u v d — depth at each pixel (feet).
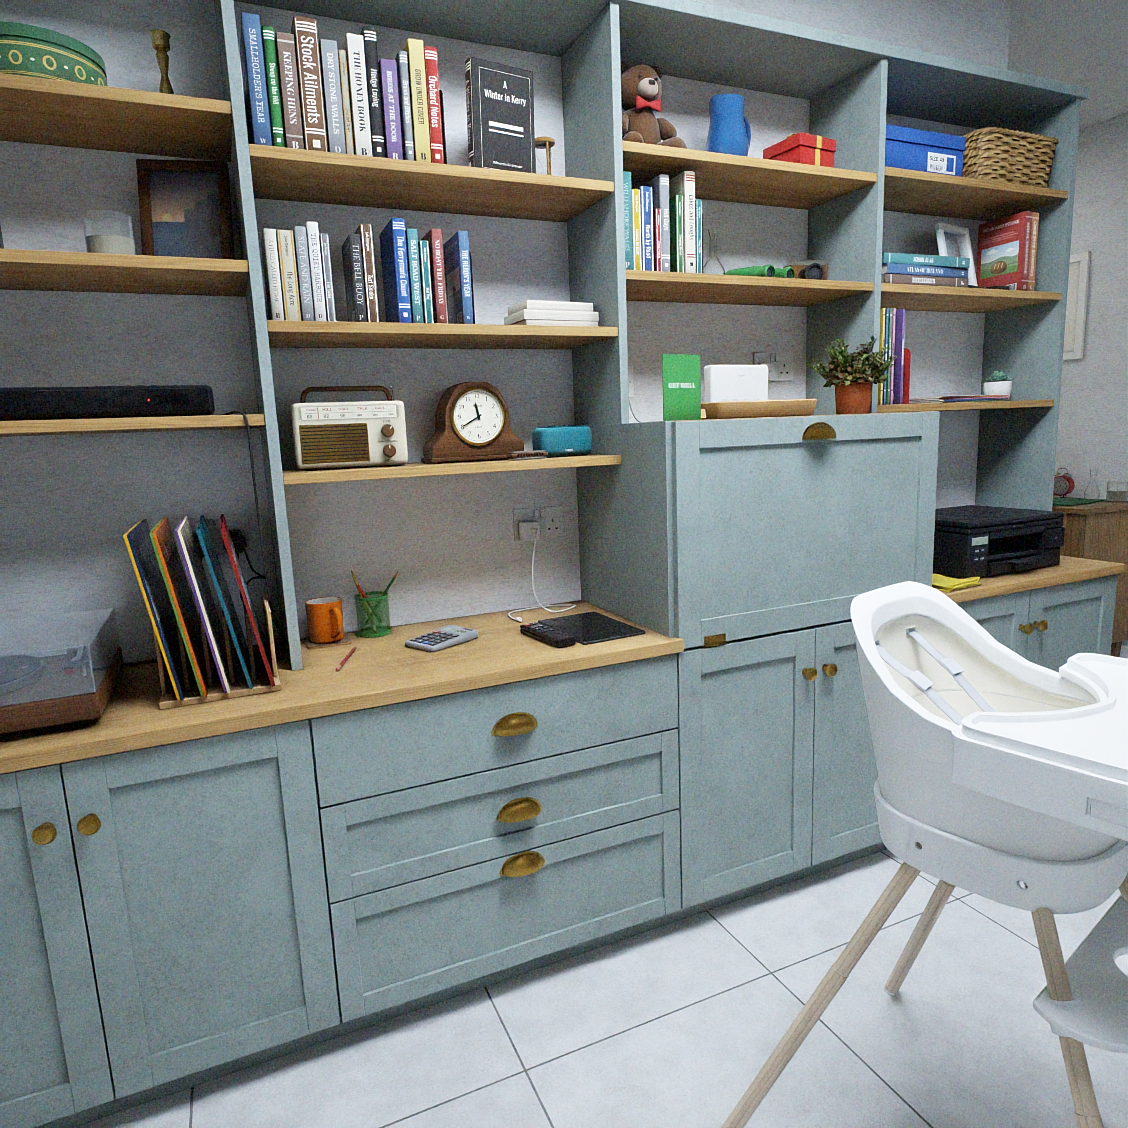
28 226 4.980
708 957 5.826
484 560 6.596
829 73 6.728
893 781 3.586
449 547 6.451
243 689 4.706
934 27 7.761
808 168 6.349
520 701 5.147
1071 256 12.175
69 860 4.165
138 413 4.795
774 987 5.487
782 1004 5.324
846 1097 4.571
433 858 5.050
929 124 7.912
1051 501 8.200
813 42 6.167
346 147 5.015
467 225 6.132
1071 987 3.182
